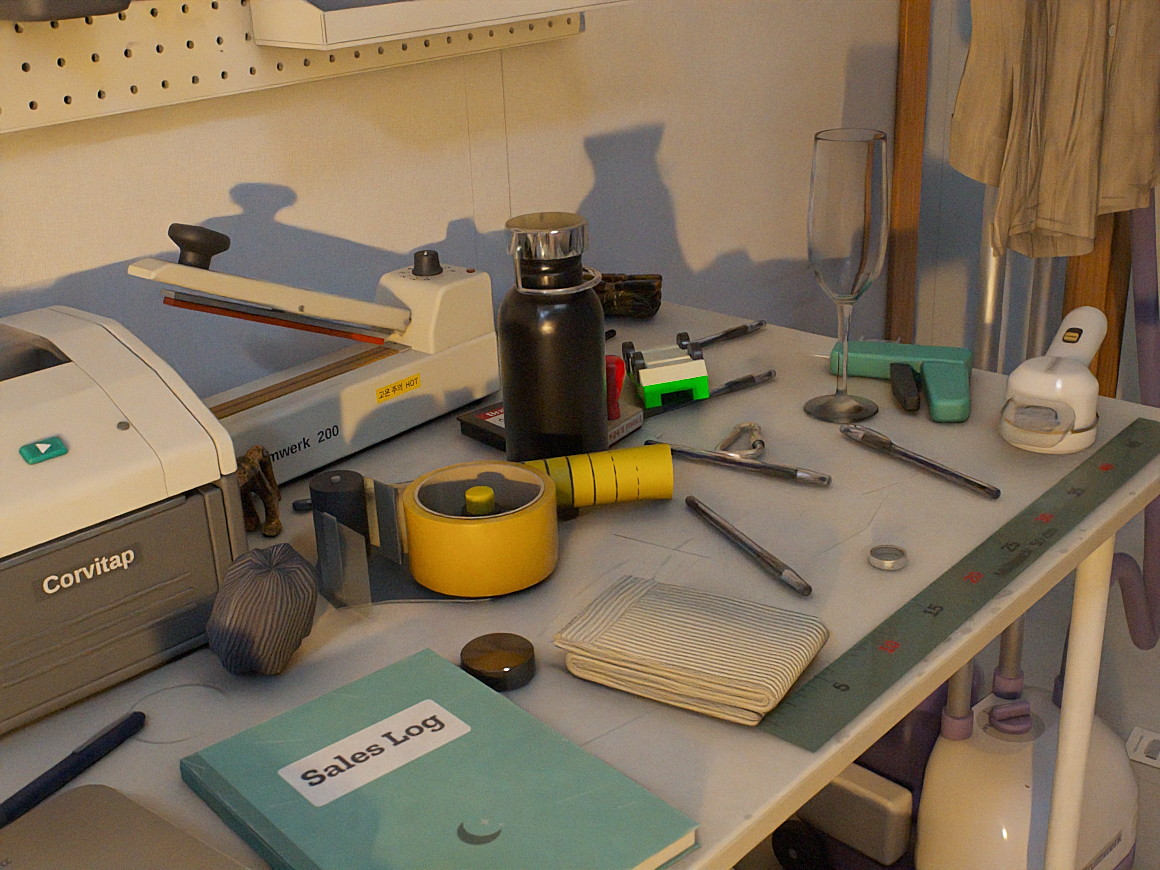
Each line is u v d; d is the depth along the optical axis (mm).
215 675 765
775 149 1604
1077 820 1129
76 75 937
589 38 1330
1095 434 1006
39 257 968
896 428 1052
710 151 1513
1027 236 1244
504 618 810
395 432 1062
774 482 971
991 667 2089
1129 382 2572
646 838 605
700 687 703
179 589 765
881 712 710
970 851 1496
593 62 1342
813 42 1611
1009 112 1148
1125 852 1595
